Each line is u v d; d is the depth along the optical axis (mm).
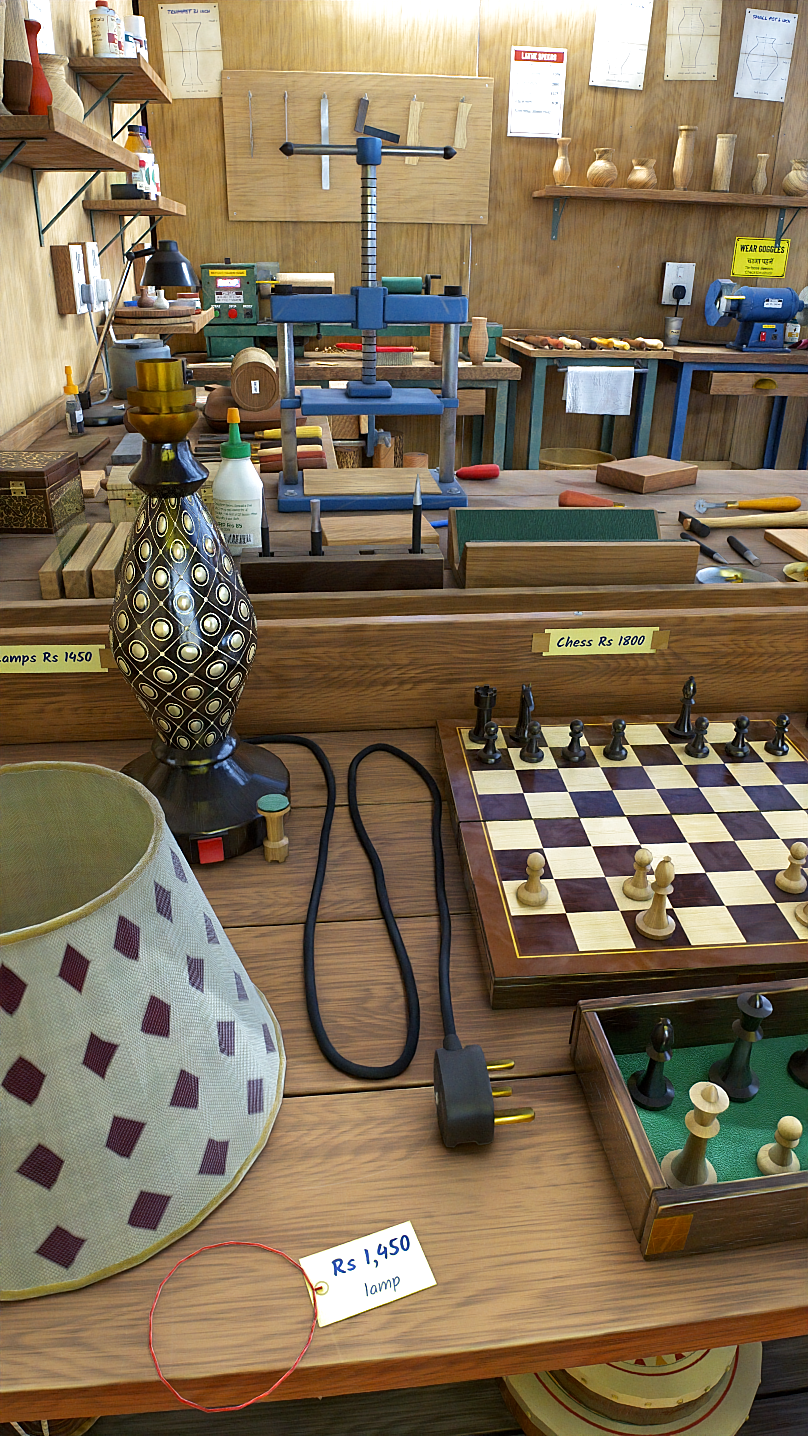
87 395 1926
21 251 1756
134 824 458
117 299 1855
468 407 3350
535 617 758
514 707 792
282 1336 345
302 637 741
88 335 2329
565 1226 388
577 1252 377
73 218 2187
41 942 335
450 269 3575
